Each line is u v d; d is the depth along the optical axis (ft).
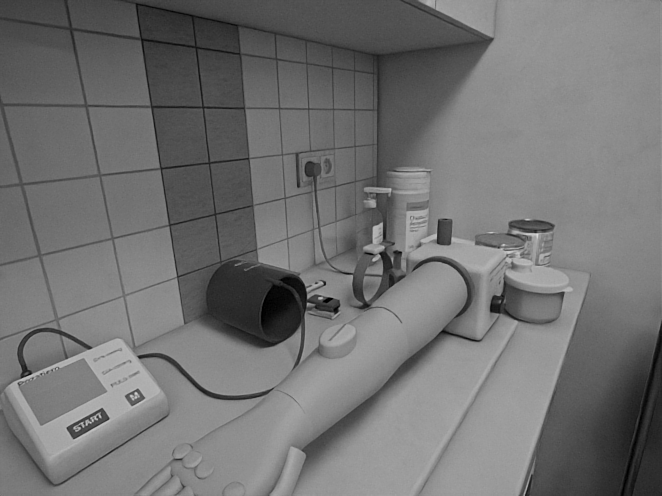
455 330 2.145
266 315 2.527
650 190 2.813
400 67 3.686
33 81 1.695
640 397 3.179
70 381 1.595
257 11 2.186
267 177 2.874
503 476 1.386
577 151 3.017
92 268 2.007
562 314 2.506
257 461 0.998
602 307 3.180
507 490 1.333
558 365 1.997
